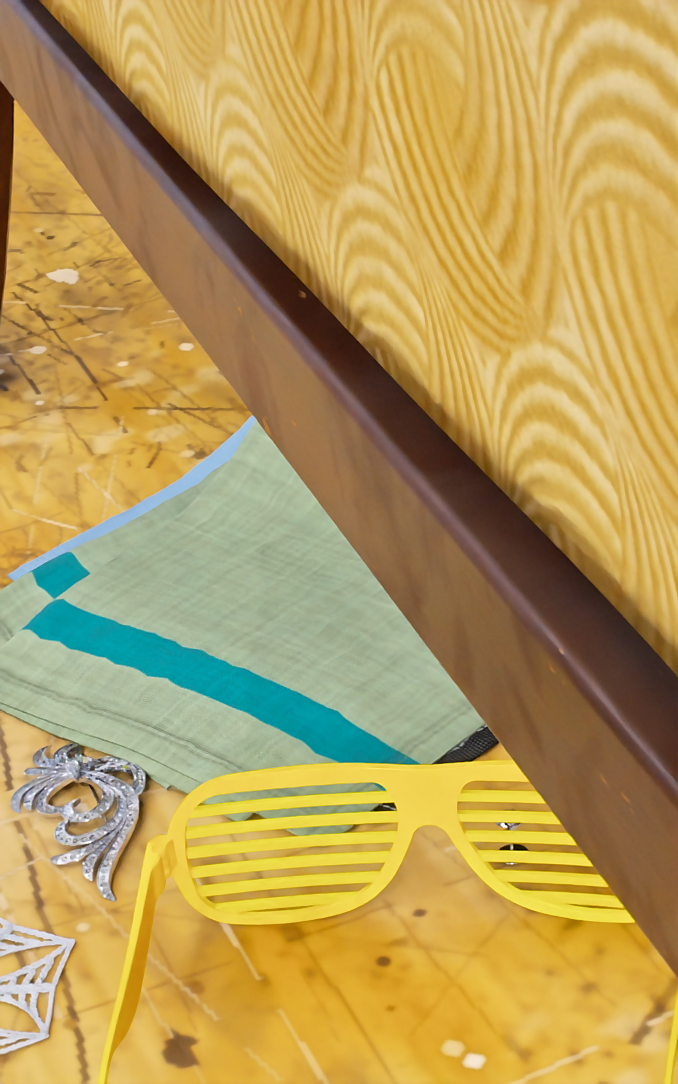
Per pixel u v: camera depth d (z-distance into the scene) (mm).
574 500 440
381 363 524
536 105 401
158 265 673
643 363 391
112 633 867
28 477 996
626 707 422
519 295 436
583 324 411
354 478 537
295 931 739
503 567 464
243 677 832
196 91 604
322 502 570
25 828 799
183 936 744
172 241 648
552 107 395
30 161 1280
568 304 415
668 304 375
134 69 660
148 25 633
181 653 849
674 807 402
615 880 441
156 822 793
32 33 759
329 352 548
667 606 411
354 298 528
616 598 434
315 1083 684
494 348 456
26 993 731
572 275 409
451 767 712
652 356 387
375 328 521
